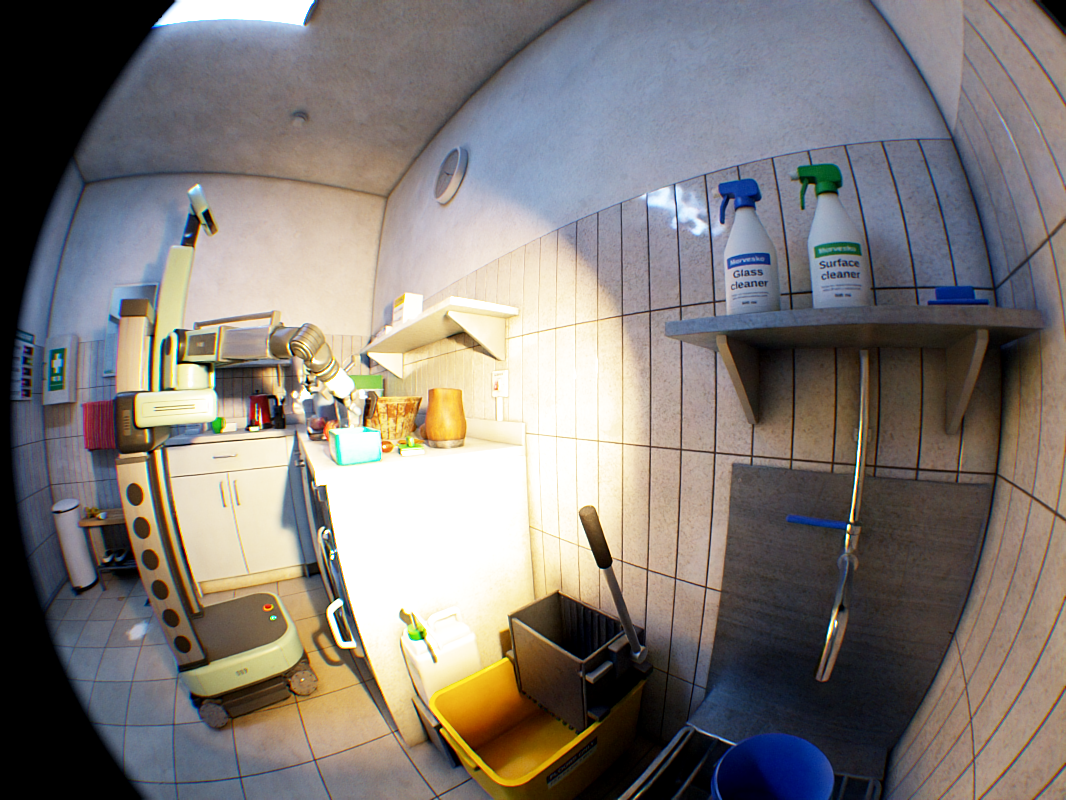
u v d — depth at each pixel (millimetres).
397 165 1840
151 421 385
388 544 728
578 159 874
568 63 882
